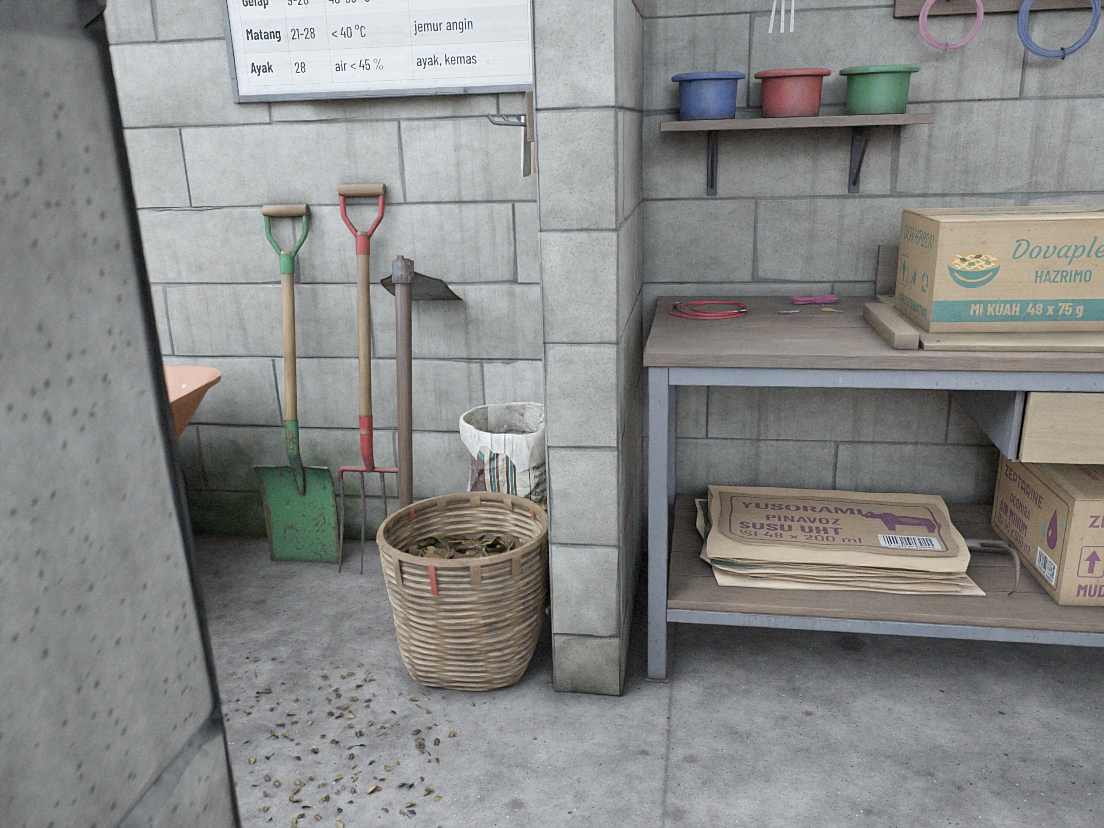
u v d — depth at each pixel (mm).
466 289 2399
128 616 247
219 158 2400
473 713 1880
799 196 2194
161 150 2419
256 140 2368
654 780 1672
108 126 236
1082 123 2044
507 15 2157
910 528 2053
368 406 2392
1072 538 1796
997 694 1889
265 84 2303
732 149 2183
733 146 2180
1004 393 1748
